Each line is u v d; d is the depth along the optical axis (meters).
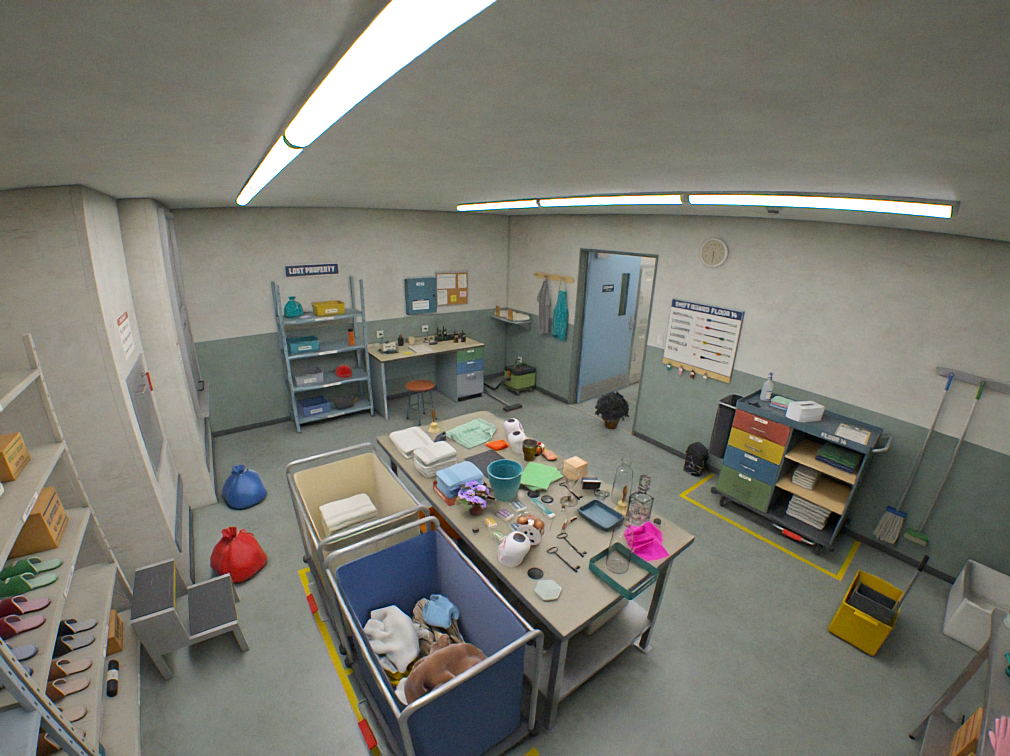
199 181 1.826
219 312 3.882
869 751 1.461
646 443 4.516
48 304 1.508
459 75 0.674
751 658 2.042
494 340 6.220
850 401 2.876
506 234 5.787
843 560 2.739
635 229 4.161
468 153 1.400
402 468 2.349
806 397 3.144
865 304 2.681
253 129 0.972
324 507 2.314
